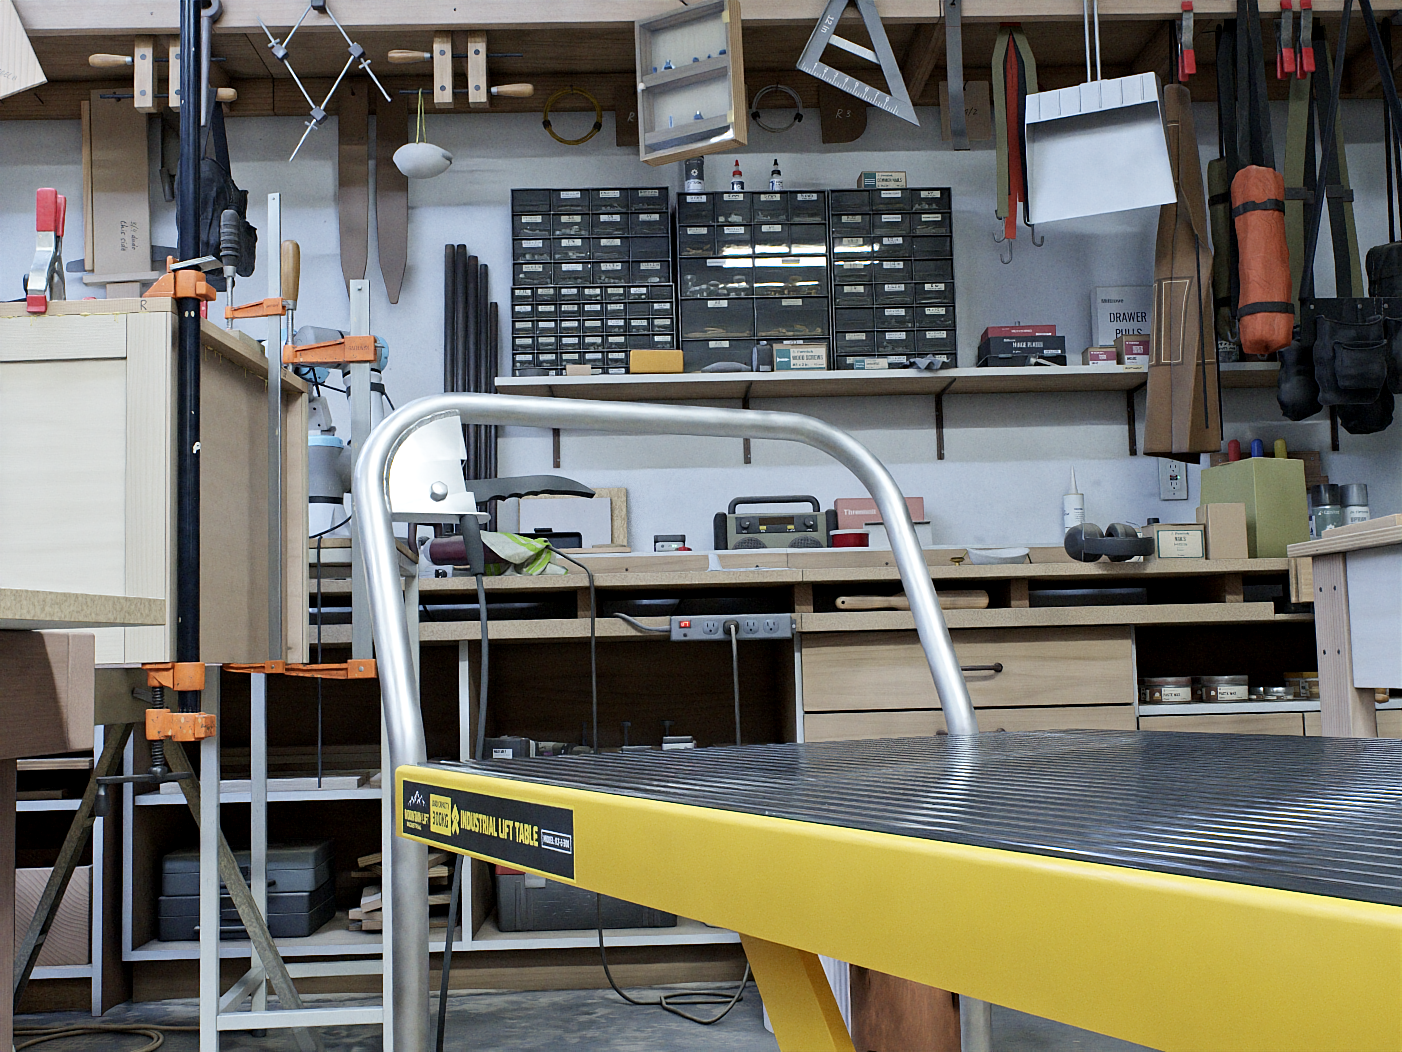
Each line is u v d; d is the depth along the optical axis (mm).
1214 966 316
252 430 2399
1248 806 464
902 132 4111
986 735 947
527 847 647
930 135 4113
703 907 510
